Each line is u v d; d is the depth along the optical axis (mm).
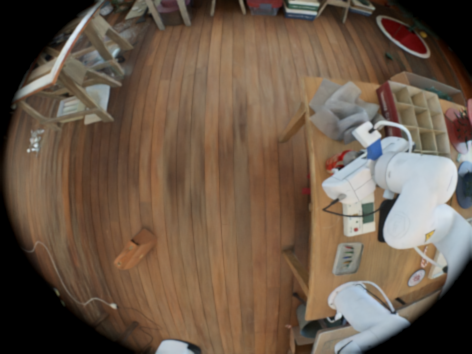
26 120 1312
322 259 522
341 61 1374
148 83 1338
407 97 514
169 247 1211
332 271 514
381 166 301
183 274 1190
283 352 1091
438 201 198
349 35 1417
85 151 1277
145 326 1113
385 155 306
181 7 1136
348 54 1385
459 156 548
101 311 1113
